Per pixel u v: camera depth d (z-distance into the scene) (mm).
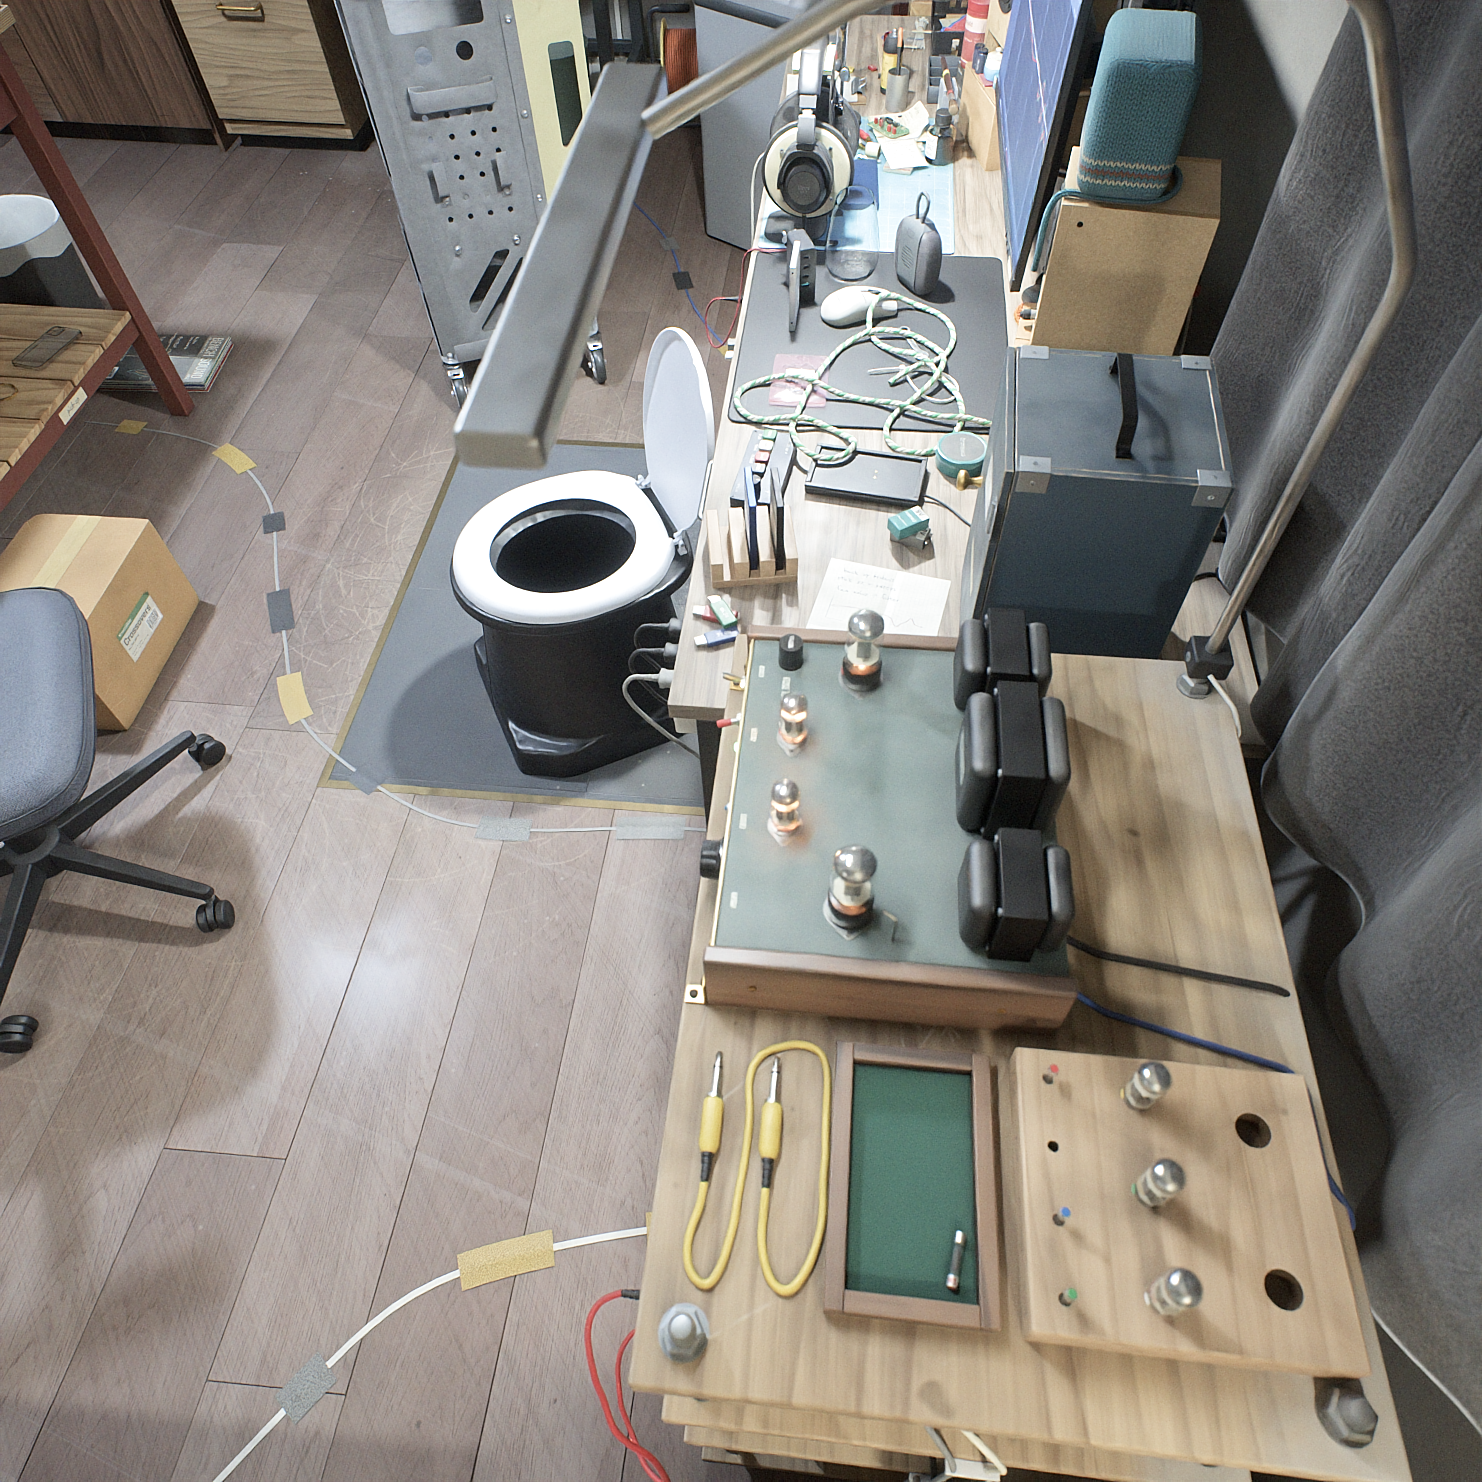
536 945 1795
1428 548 741
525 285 416
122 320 2436
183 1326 1467
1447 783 794
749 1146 698
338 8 2332
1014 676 773
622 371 2780
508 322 400
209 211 3305
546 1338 1447
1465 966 703
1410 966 752
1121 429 916
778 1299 648
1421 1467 805
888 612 1233
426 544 2396
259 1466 1371
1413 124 872
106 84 3387
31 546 2073
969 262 1680
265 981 1766
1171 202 1158
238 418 2683
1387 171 567
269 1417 1402
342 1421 1397
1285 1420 609
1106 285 1218
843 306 1564
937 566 1279
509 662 1883
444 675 2161
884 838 761
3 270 2535
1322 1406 611
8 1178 1589
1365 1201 756
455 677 2157
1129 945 783
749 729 822
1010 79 1614
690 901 1840
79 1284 1502
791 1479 1350
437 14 2363
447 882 1872
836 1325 639
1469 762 770
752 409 1465
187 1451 1383
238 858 1910
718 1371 626
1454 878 708
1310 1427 607
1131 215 1153
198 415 2692
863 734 817
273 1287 1492
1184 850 831
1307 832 932
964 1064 718
